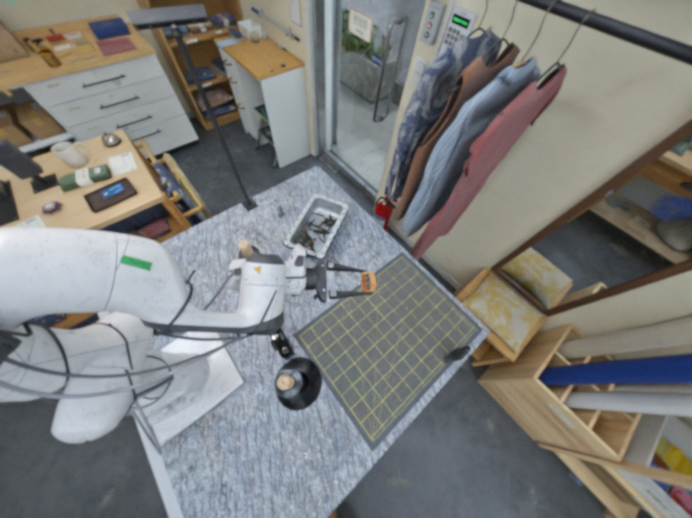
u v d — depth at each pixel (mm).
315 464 737
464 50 751
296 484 713
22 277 253
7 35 1605
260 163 2560
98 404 467
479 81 757
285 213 1195
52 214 1061
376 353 898
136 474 1331
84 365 435
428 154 893
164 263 354
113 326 512
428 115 925
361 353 895
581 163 951
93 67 1747
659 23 666
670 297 960
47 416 1434
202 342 876
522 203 1208
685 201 788
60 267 271
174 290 366
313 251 1096
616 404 1004
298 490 706
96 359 459
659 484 1074
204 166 2495
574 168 976
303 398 816
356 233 1159
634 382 891
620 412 1152
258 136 2573
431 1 1022
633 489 1102
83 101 1843
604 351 1122
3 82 1554
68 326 1332
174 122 2316
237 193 2343
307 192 1269
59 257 272
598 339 1140
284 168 2543
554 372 1190
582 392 1159
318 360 876
